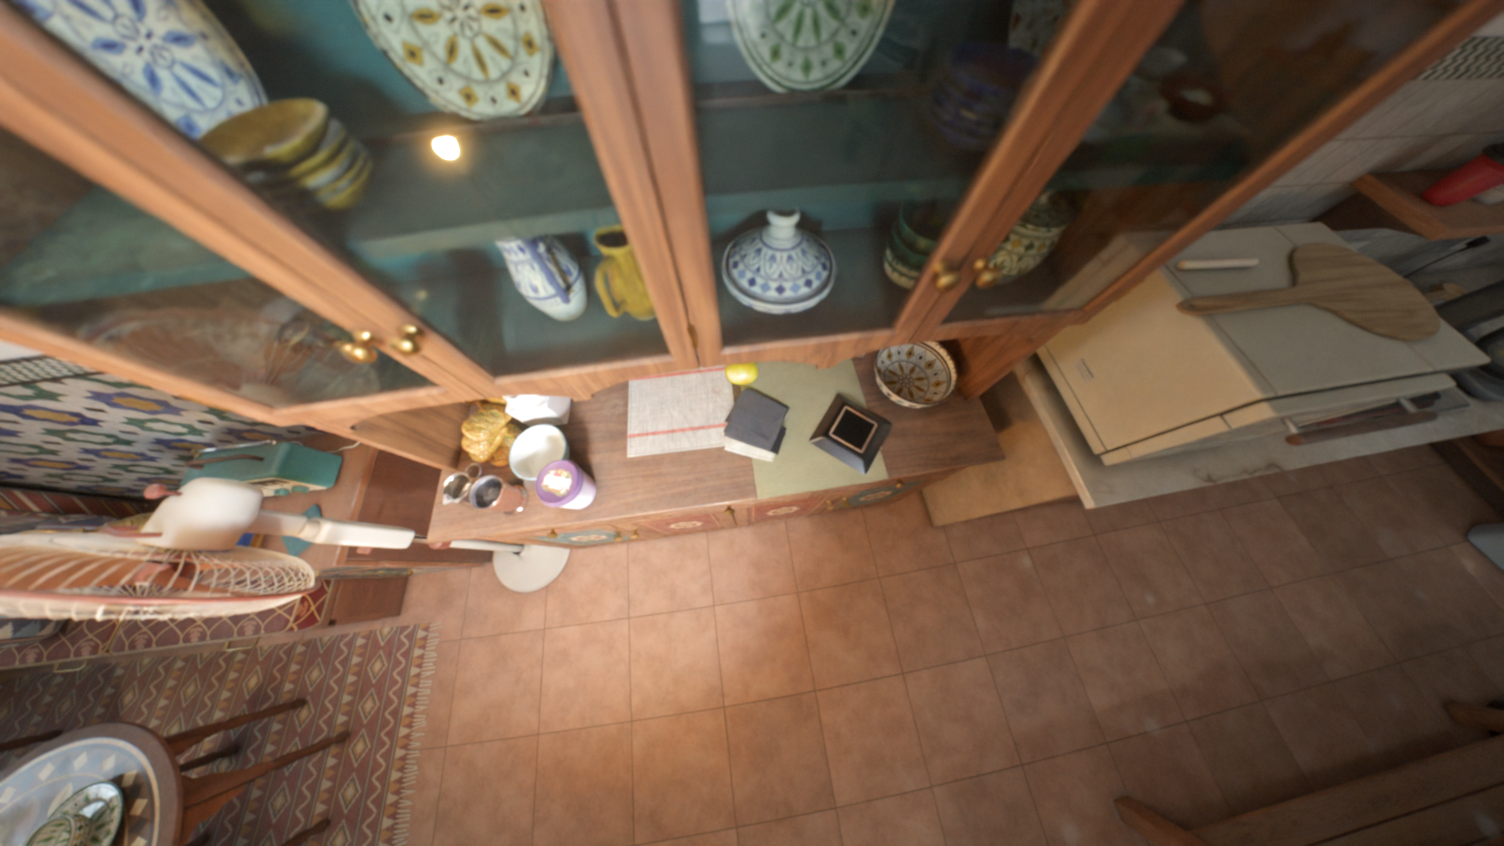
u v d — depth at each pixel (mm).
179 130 216
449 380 501
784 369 1014
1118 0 219
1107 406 832
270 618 1117
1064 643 1455
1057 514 1692
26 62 170
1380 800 1070
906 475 889
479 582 1564
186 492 572
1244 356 604
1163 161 381
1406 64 276
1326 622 1469
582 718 1352
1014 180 337
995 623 1493
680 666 1434
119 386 777
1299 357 600
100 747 874
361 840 1177
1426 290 1176
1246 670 1398
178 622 1105
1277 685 1373
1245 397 588
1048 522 1676
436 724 1335
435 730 1326
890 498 1518
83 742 878
